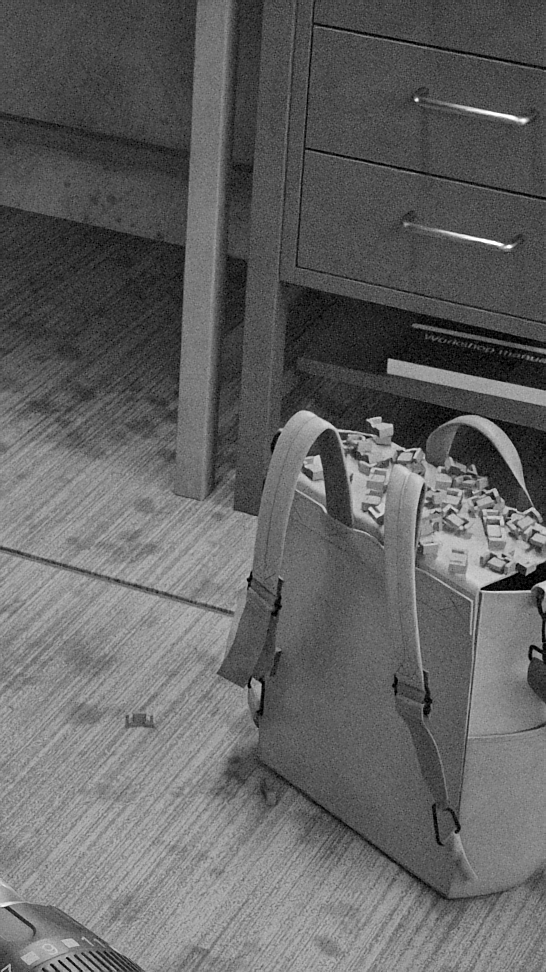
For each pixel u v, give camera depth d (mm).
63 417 3278
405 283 2851
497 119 2673
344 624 2412
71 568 2943
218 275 2961
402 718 2308
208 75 2836
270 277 2917
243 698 2709
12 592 2877
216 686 2727
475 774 2330
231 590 2910
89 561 2950
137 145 3707
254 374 2983
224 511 3078
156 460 3186
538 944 2362
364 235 2846
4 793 2527
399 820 2427
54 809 2508
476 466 3223
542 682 2269
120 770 2575
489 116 2675
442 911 2398
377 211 2826
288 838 2488
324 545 2405
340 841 2489
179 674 2744
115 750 2607
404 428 3308
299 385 3404
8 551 2971
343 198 2837
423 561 2284
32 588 2888
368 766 2443
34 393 3335
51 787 2541
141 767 2582
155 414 3301
